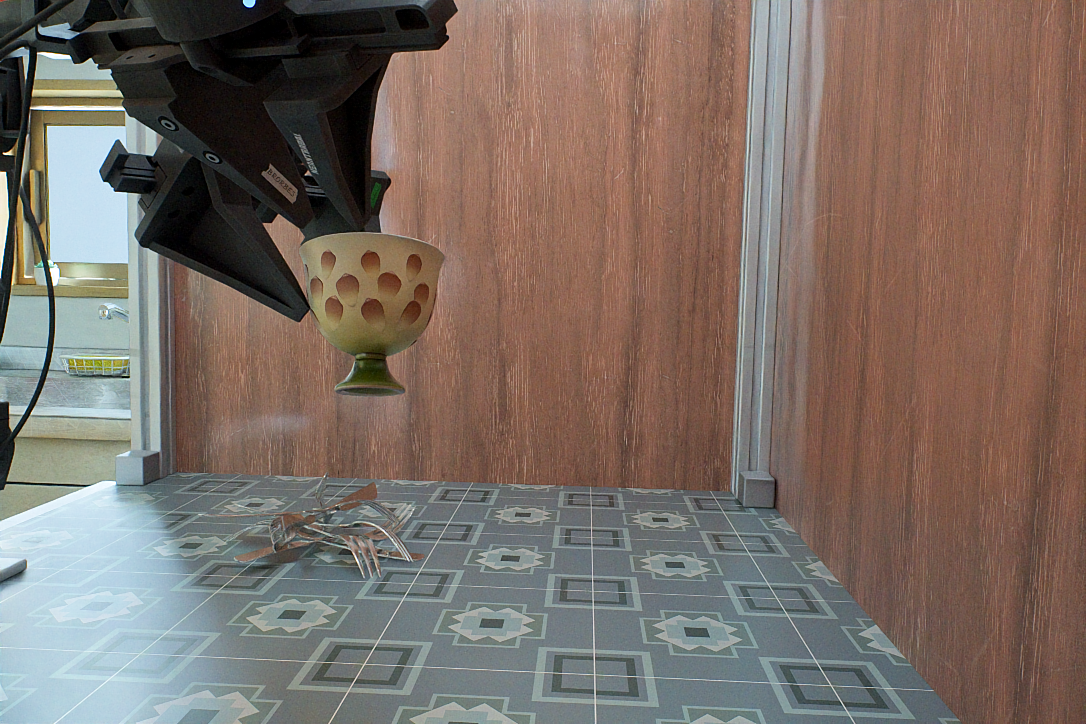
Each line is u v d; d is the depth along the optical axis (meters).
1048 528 0.407
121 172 0.363
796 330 0.904
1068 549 0.390
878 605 0.635
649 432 1.058
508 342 1.058
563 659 0.565
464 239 1.050
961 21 0.519
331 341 0.394
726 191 1.029
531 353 1.058
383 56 0.311
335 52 0.296
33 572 0.708
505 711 0.494
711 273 1.038
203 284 1.072
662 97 1.024
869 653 0.586
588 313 1.050
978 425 0.482
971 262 0.497
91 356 1.896
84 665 0.540
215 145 0.336
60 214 2.064
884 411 0.633
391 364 1.068
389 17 0.284
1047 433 0.410
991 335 0.470
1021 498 0.433
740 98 1.019
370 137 0.347
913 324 0.582
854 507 0.697
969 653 0.486
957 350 0.512
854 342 0.708
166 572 0.716
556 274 1.048
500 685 0.526
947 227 0.531
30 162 2.049
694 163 1.028
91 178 2.050
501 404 1.065
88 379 1.822
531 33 1.025
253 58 0.319
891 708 0.508
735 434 1.039
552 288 1.050
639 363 1.052
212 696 0.503
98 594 0.662
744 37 1.013
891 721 0.493
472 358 1.062
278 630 0.602
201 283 1.072
